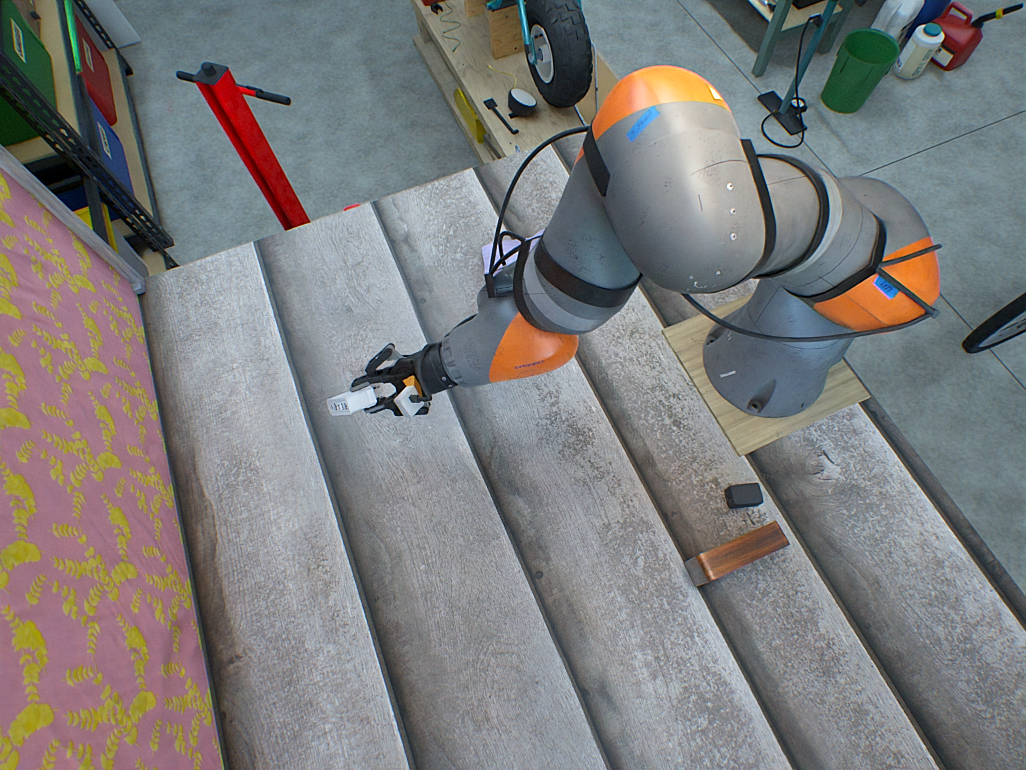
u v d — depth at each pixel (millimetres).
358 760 884
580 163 603
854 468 1066
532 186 1360
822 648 941
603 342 1183
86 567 764
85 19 2774
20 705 592
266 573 1001
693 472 1067
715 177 487
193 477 1074
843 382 1129
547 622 963
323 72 2885
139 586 857
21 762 568
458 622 964
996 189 2519
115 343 1071
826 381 1131
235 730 903
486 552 1011
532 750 887
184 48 2974
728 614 964
